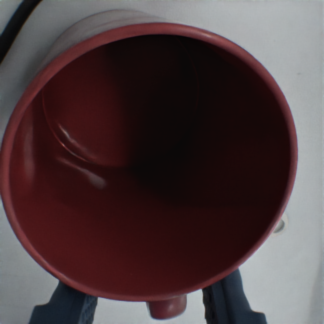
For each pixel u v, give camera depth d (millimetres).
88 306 118
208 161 167
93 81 181
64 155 183
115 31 86
